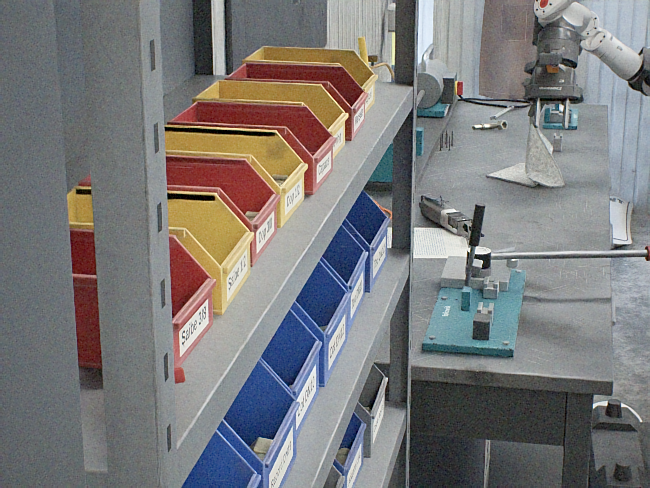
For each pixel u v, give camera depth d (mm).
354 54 1884
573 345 2367
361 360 1705
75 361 653
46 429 622
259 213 1255
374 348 1780
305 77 1782
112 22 763
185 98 1933
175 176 1331
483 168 3498
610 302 2569
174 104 1895
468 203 3196
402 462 2252
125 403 840
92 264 1105
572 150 3675
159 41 795
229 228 1205
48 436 625
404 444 2240
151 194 798
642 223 5946
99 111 781
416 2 1972
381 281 1984
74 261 1107
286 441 1392
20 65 568
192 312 1024
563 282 2674
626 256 2616
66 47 1573
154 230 808
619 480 3272
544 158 3371
